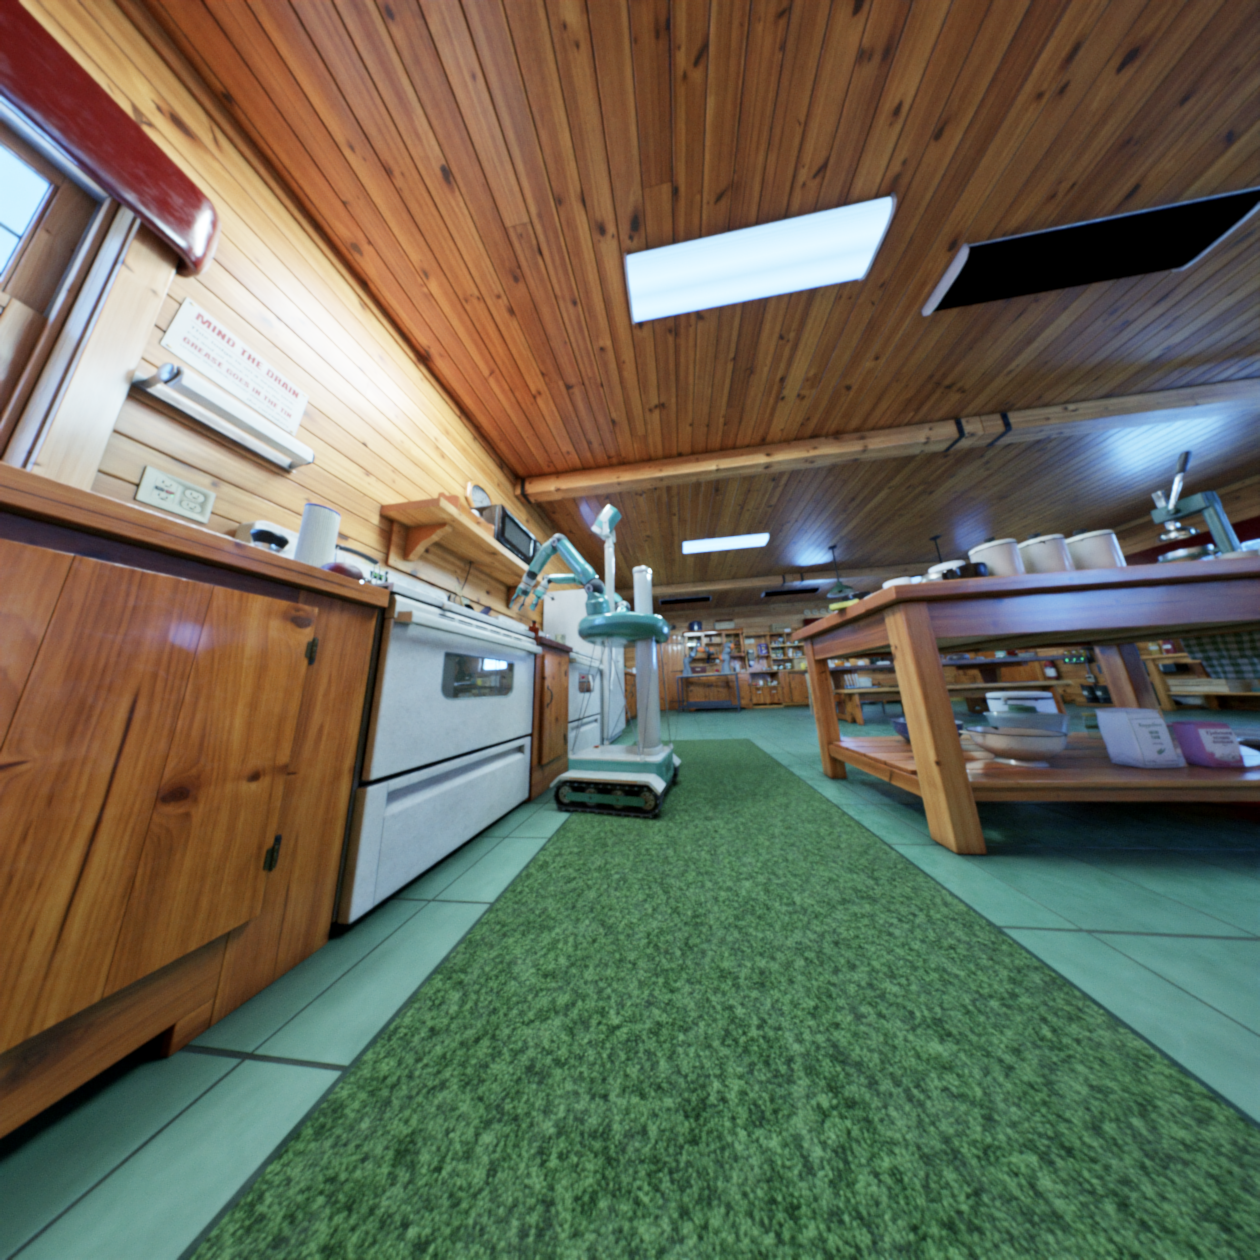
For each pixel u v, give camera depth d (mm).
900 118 1007
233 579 511
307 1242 269
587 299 1436
